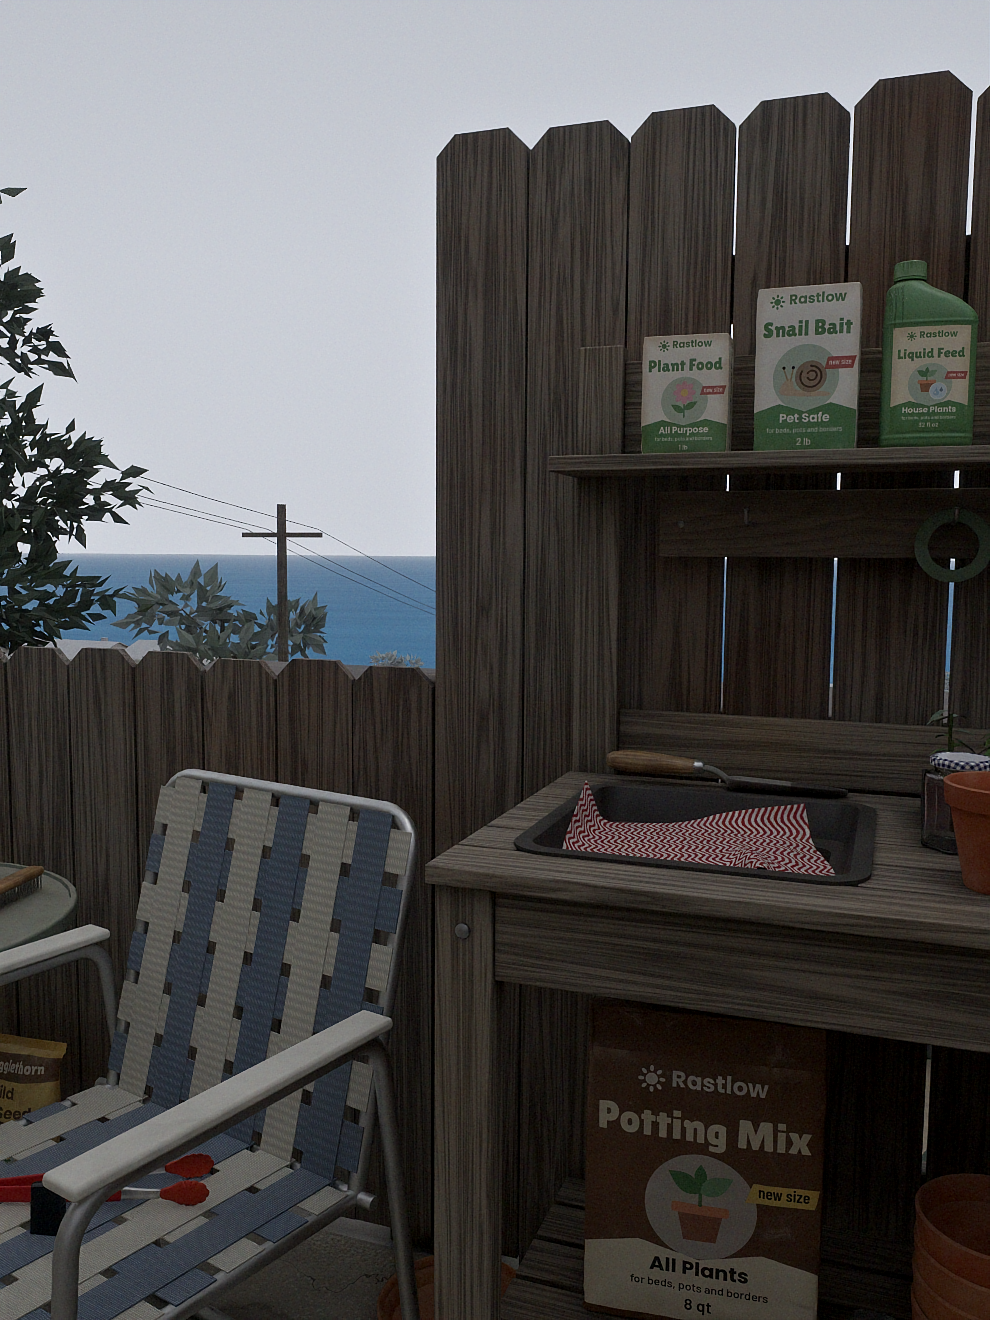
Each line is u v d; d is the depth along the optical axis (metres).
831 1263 1.455
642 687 1.620
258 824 1.515
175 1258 1.174
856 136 1.451
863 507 1.433
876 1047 1.548
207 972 1.519
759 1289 1.293
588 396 1.527
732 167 1.511
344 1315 1.686
